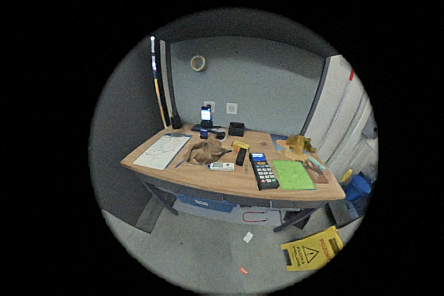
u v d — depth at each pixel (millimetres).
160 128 866
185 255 633
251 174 407
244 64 519
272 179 352
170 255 598
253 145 598
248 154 519
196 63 533
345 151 832
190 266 561
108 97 311
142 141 665
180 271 503
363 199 719
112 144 404
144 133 676
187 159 418
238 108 706
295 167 449
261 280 496
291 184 366
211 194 435
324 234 446
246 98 655
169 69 544
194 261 605
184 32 330
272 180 348
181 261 580
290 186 358
